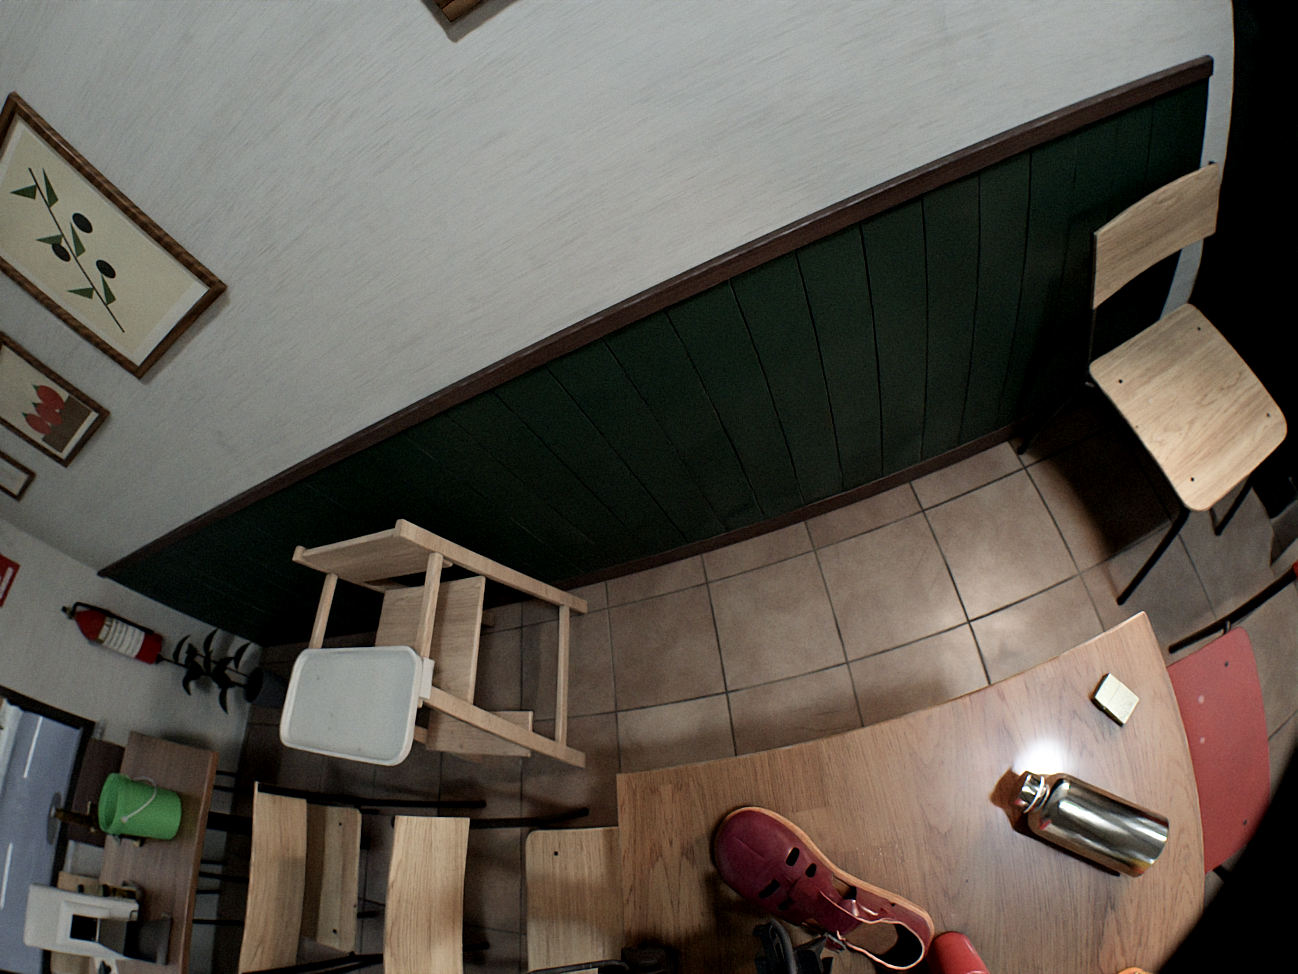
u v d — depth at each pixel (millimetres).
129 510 1425
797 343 869
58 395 1002
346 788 1686
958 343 843
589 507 1295
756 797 507
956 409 994
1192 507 434
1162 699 250
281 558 1585
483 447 1114
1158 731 235
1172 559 622
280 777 1893
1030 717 361
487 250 761
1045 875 243
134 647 1809
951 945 241
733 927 415
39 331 855
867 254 716
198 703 2067
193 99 559
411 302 835
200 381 976
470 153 644
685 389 968
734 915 425
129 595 2003
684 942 430
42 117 533
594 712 1397
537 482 1210
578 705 1438
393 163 653
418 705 901
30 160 577
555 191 686
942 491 1150
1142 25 302
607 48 534
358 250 758
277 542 1496
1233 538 494
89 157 598
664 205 695
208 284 775
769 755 530
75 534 1619
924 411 1006
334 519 1367
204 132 597
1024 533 945
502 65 555
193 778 1104
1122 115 425
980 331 815
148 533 1543
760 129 597
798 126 586
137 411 1051
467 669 1107
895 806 405
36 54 460
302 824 947
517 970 985
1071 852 238
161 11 461
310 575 1682
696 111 587
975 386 934
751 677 1207
